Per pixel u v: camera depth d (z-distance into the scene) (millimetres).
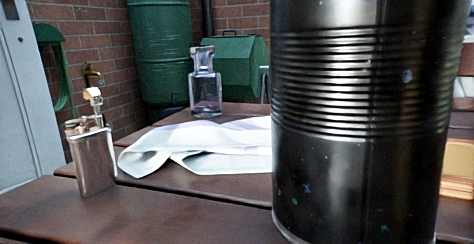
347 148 161
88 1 1868
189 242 204
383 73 147
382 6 140
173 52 1973
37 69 1368
